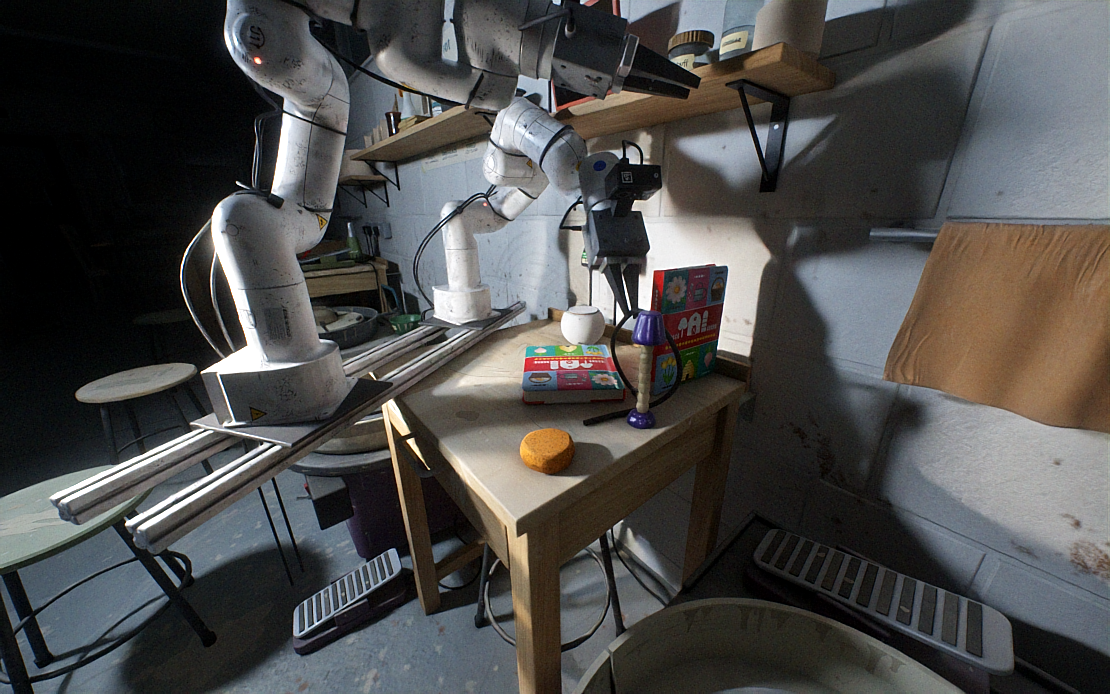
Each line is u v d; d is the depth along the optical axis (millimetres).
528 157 770
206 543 1266
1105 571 468
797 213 635
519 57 434
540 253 1199
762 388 747
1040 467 491
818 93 578
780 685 476
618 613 938
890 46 511
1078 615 494
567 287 1136
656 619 469
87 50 3774
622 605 1049
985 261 436
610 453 489
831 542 713
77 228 5395
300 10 408
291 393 496
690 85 441
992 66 450
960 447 545
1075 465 468
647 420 540
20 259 5161
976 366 461
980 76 459
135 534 350
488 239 1425
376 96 1967
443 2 425
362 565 1179
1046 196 440
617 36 411
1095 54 396
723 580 622
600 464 468
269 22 386
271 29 387
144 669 918
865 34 525
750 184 681
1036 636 529
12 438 1880
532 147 670
